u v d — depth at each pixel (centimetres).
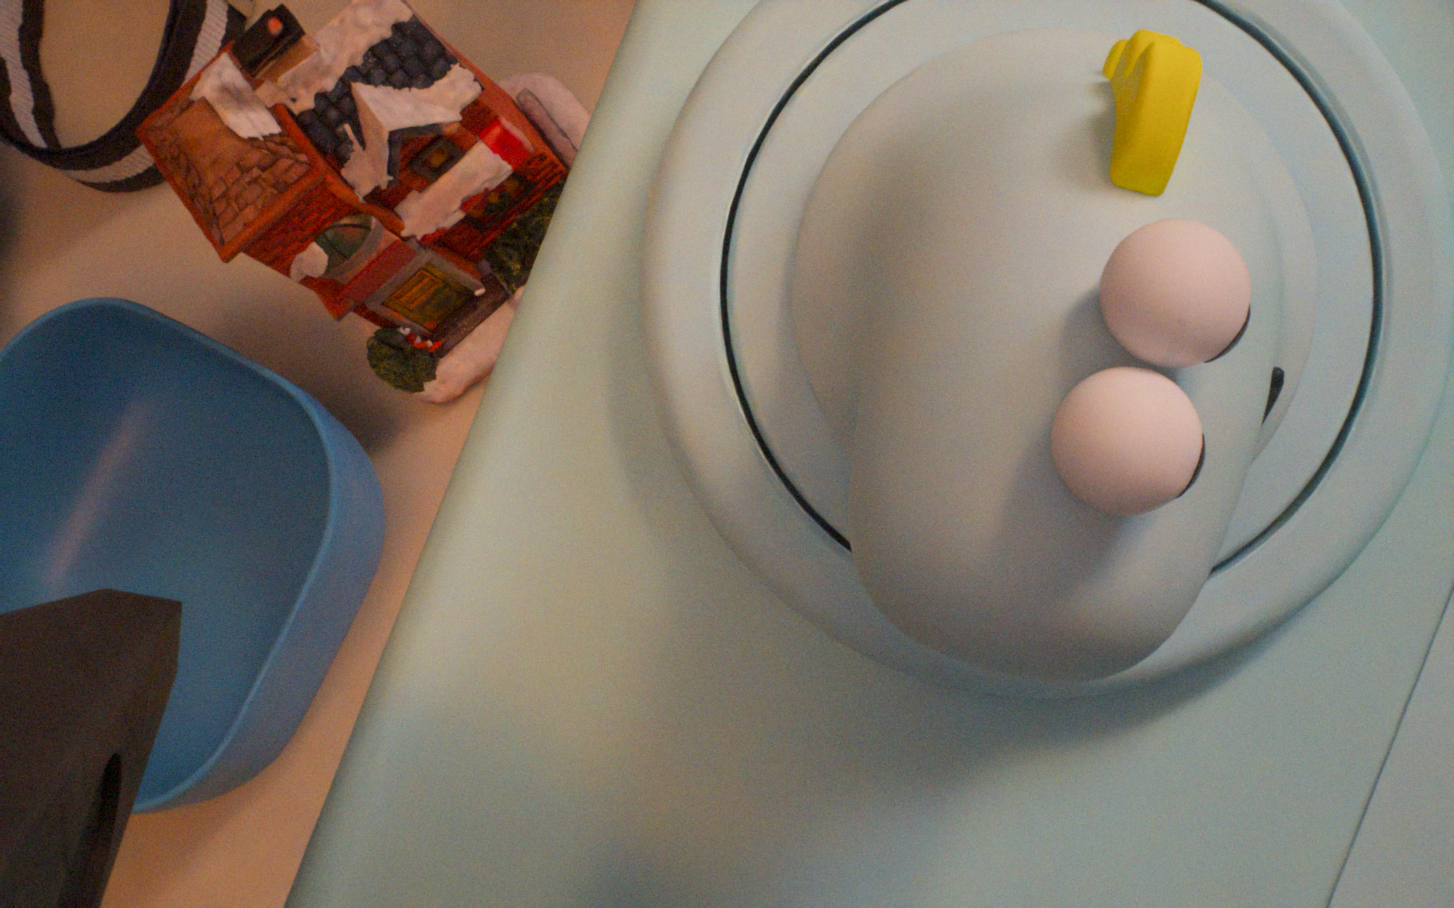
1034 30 8.6
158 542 48.6
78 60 53.2
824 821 9.1
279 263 41.3
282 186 39.5
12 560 48.6
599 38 48.1
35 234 52.4
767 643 9.1
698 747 9.1
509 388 9.1
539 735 9.1
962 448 7.2
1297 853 9.0
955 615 7.3
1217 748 9.1
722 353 8.8
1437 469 9.0
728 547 9.1
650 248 8.8
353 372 48.4
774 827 9.1
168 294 50.7
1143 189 7.3
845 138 8.6
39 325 46.1
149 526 48.8
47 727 9.2
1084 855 9.1
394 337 44.5
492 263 46.0
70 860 9.2
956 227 7.4
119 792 10.1
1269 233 7.7
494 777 9.1
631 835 9.1
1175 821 9.1
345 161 41.0
